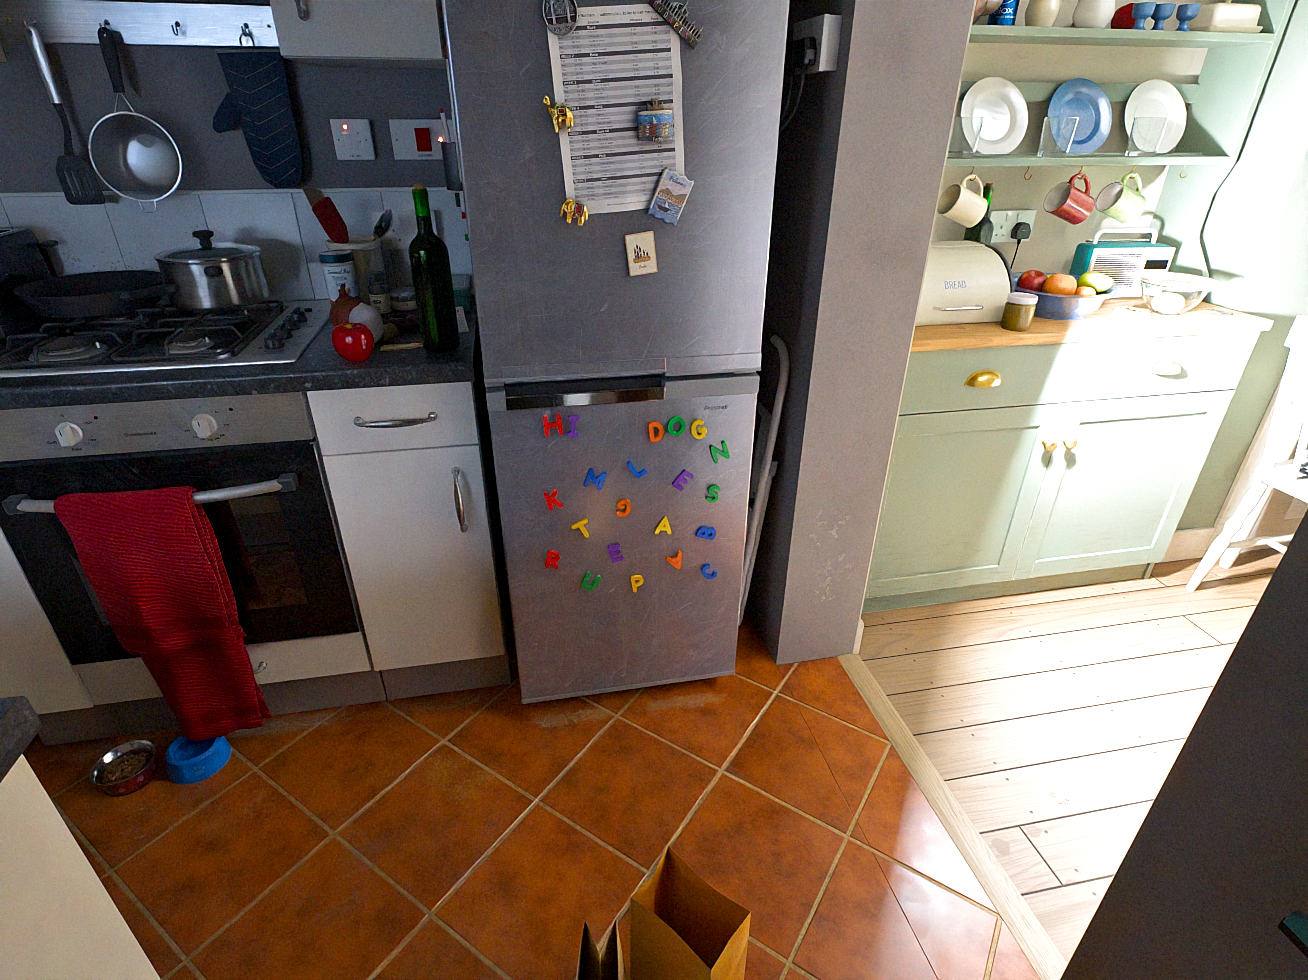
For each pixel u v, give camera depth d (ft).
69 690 5.054
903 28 4.049
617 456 4.759
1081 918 4.319
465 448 4.771
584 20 3.552
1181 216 6.692
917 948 4.161
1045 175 6.636
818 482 5.446
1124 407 6.245
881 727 5.660
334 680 5.698
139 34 4.833
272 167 5.249
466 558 5.182
